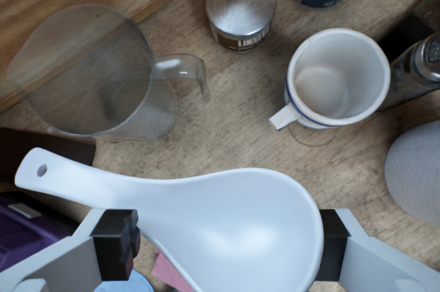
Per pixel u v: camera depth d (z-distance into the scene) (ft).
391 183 1.182
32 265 0.247
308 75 1.219
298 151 1.262
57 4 1.045
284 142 1.269
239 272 0.331
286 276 0.294
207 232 0.369
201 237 0.366
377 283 0.266
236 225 0.364
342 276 0.301
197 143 1.293
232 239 0.360
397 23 1.279
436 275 0.238
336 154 1.251
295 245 0.307
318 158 1.254
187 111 1.308
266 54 1.305
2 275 0.238
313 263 0.260
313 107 1.208
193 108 1.307
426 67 0.835
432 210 0.998
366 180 1.235
